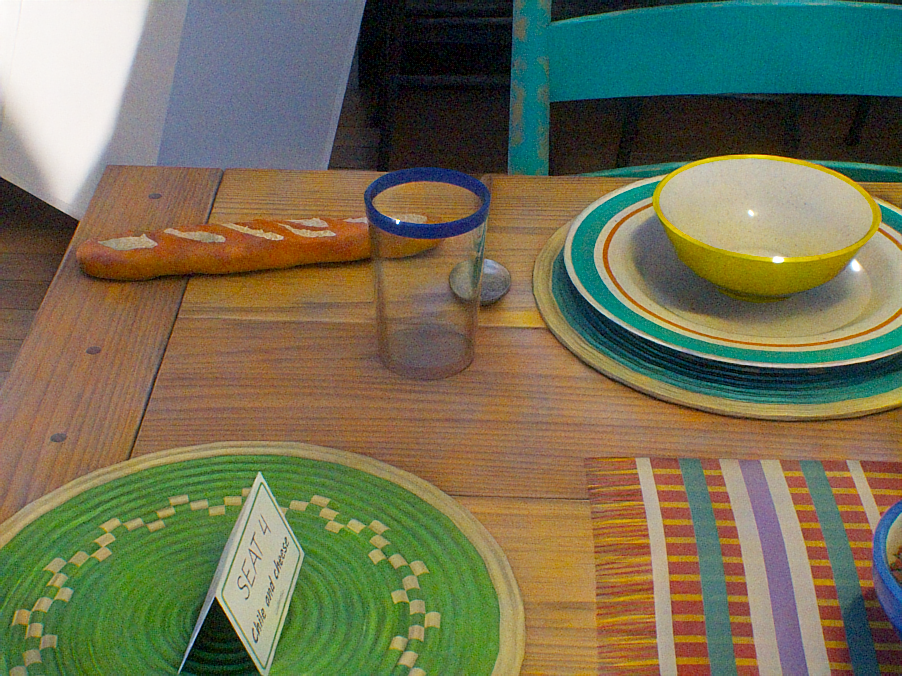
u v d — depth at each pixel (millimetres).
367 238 1100
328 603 817
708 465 923
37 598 821
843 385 986
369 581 832
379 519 875
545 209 1182
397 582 831
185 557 847
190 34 2280
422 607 817
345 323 1049
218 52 2331
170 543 857
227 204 1182
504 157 2917
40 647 792
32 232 2665
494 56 3113
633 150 2945
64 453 930
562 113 3074
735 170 1107
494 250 1131
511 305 1070
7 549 851
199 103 2341
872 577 777
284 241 1091
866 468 922
